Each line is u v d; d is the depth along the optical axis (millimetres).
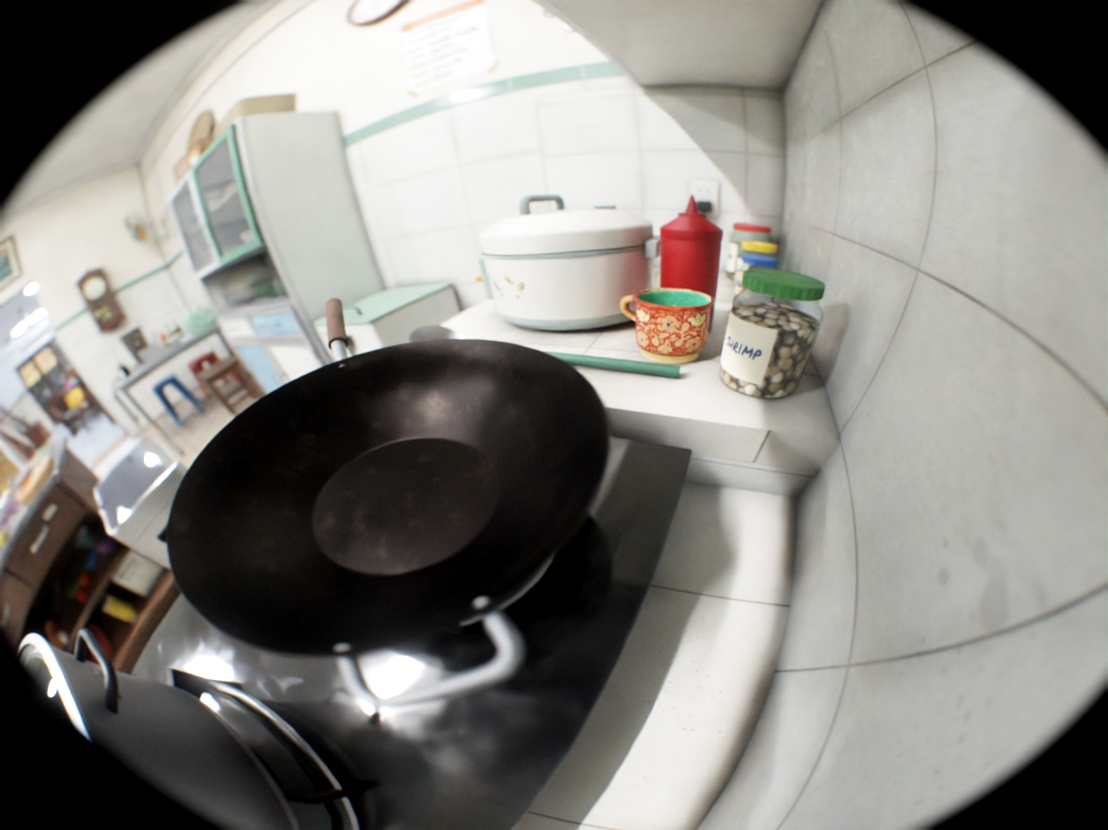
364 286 1154
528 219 391
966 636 60
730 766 128
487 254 451
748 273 282
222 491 193
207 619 86
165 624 148
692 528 350
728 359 346
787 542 319
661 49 251
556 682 164
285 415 267
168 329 1965
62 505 326
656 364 386
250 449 234
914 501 146
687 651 238
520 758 113
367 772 86
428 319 1093
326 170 753
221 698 104
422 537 218
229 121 379
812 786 52
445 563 197
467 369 307
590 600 215
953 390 128
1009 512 71
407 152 752
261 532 191
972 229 88
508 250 411
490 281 495
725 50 221
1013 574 55
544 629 198
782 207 631
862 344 261
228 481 203
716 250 382
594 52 392
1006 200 52
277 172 606
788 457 324
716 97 439
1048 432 59
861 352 263
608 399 365
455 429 304
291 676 146
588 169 705
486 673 87
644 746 160
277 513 215
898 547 145
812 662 163
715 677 211
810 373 385
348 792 64
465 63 453
